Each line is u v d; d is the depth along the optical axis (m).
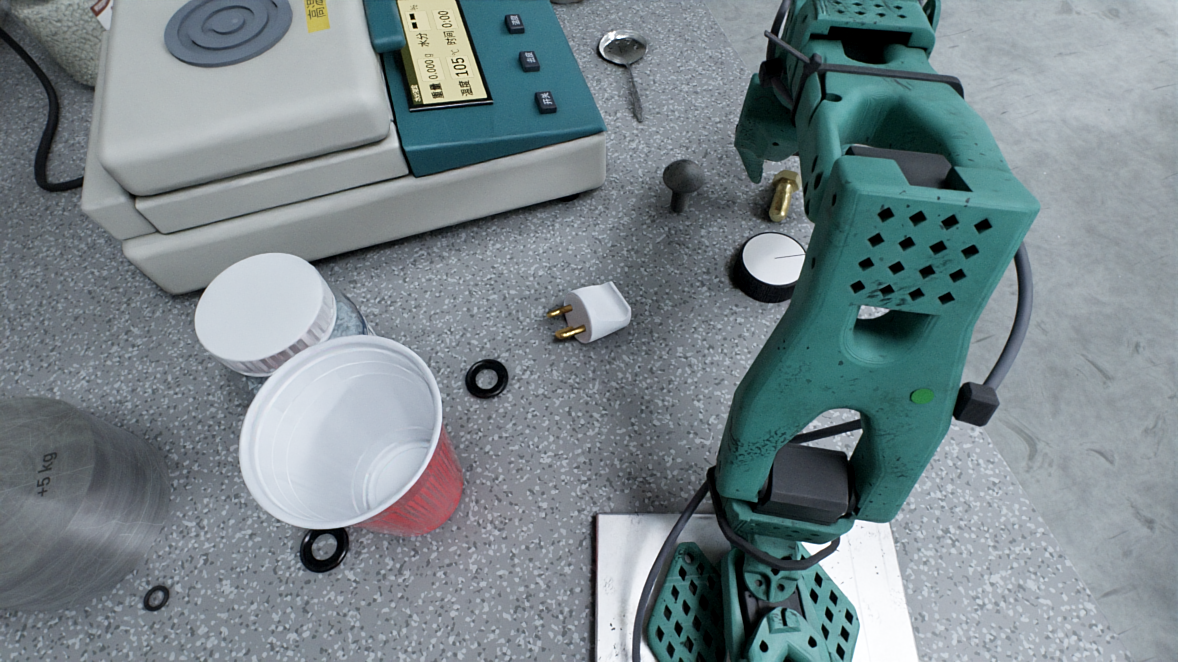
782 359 0.197
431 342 0.433
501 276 0.458
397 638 0.344
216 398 0.419
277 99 0.353
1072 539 1.151
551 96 0.423
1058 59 1.770
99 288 0.466
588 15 0.601
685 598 0.321
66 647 0.348
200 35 0.379
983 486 0.372
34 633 0.352
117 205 0.372
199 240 0.403
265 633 0.348
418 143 0.393
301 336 0.311
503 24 0.468
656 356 0.421
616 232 0.473
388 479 0.384
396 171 0.406
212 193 0.378
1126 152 1.595
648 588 0.304
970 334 0.180
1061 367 1.317
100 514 0.333
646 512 0.372
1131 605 1.095
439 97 0.413
